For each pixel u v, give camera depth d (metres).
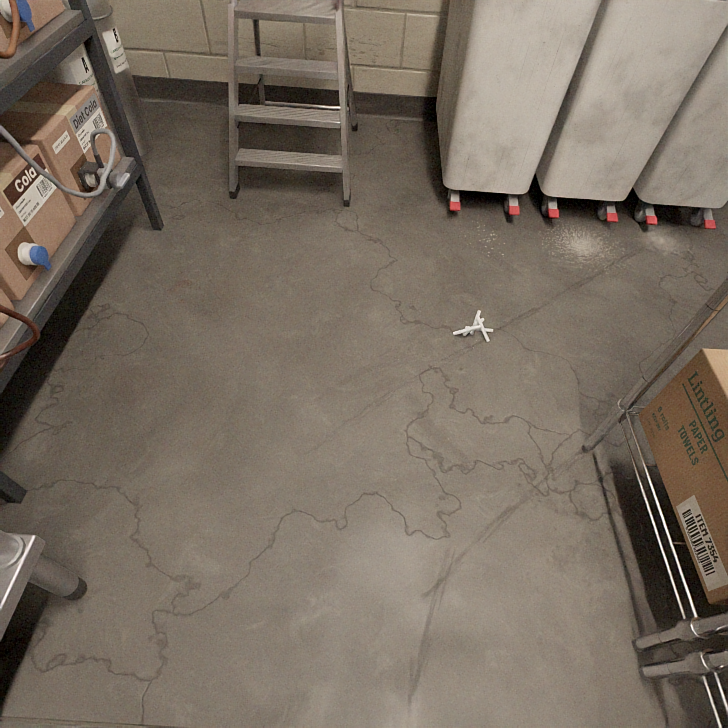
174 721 0.796
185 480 1.057
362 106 2.138
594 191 1.631
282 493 1.050
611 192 1.630
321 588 0.934
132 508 1.013
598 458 1.142
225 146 1.946
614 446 1.164
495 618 0.916
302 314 1.386
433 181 1.860
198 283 1.445
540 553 0.997
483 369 1.293
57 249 1.122
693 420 0.820
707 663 0.709
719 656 0.686
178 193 1.727
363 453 1.119
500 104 1.416
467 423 1.184
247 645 0.869
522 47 1.294
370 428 1.162
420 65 2.000
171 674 0.836
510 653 0.881
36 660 0.839
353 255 1.561
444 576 0.959
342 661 0.861
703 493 0.787
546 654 0.883
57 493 1.025
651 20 1.231
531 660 0.876
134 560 0.949
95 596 0.906
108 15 1.532
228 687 0.829
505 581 0.959
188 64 2.040
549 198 1.687
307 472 1.083
